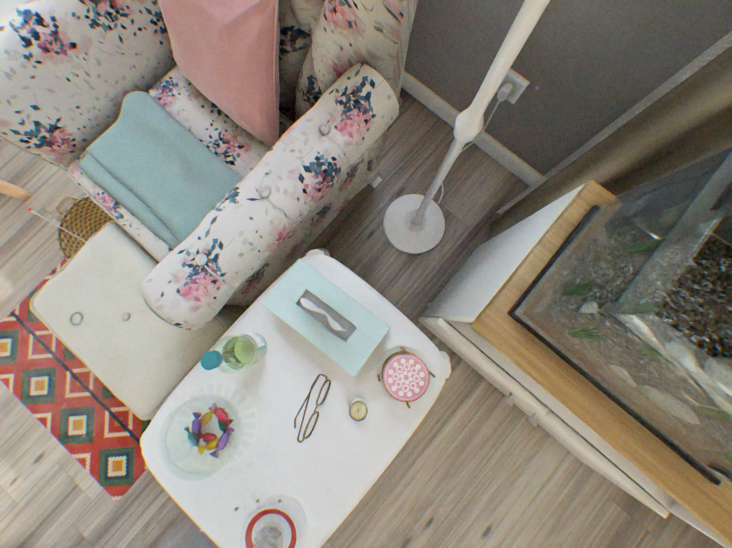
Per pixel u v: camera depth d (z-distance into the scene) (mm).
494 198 1258
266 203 594
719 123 484
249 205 589
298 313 615
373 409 653
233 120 840
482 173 1274
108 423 1142
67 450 1131
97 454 1127
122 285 806
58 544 1090
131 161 799
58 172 1291
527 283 546
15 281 1227
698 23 602
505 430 1131
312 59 719
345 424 649
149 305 556
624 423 512
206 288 573
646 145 532
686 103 462
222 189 765
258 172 601
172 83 859
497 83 466
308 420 615
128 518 1100
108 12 726
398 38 625
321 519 624
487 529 1085
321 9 582
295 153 597
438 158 1285
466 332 802
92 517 1102
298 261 630
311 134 610
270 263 926
